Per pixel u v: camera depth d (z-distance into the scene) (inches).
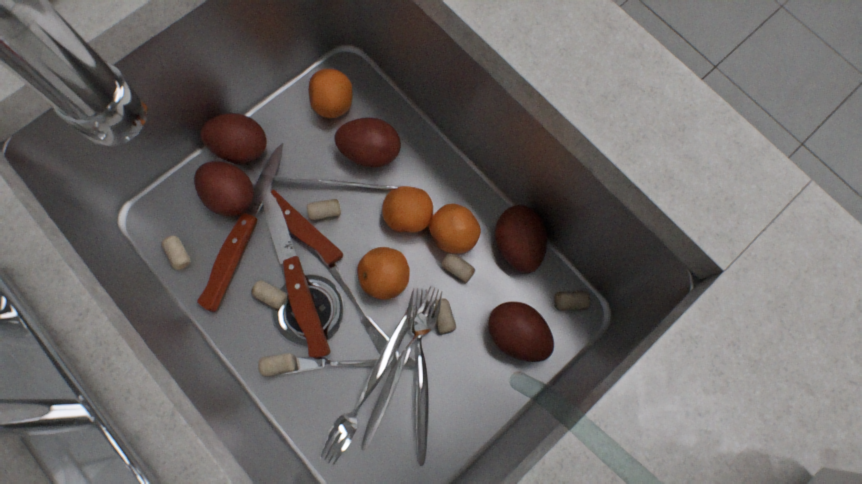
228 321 25.37
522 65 18.51
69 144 21.47
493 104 21.75
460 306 25.78
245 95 26.96
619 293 24.34
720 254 16.96
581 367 23.08
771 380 16.00
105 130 7.79
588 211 21.57
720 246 17.02
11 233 16.65
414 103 28.30
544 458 15.32
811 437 15.60
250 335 25.23
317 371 24.88
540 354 23.47
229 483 14.99
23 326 15.33
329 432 23.88
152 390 15.57
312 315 24.70
